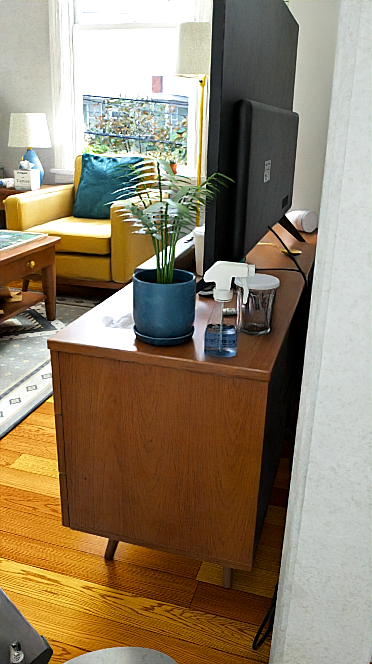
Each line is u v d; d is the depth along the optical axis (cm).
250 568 110.4
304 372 78.9
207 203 107.0
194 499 108.6
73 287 350.0
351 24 58.9
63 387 108.8
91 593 123.1
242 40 110.2
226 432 101.5
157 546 115.4
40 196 319.6
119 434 108.6
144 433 106.8
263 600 122.6
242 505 105.8
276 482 164.2
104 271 296.7
